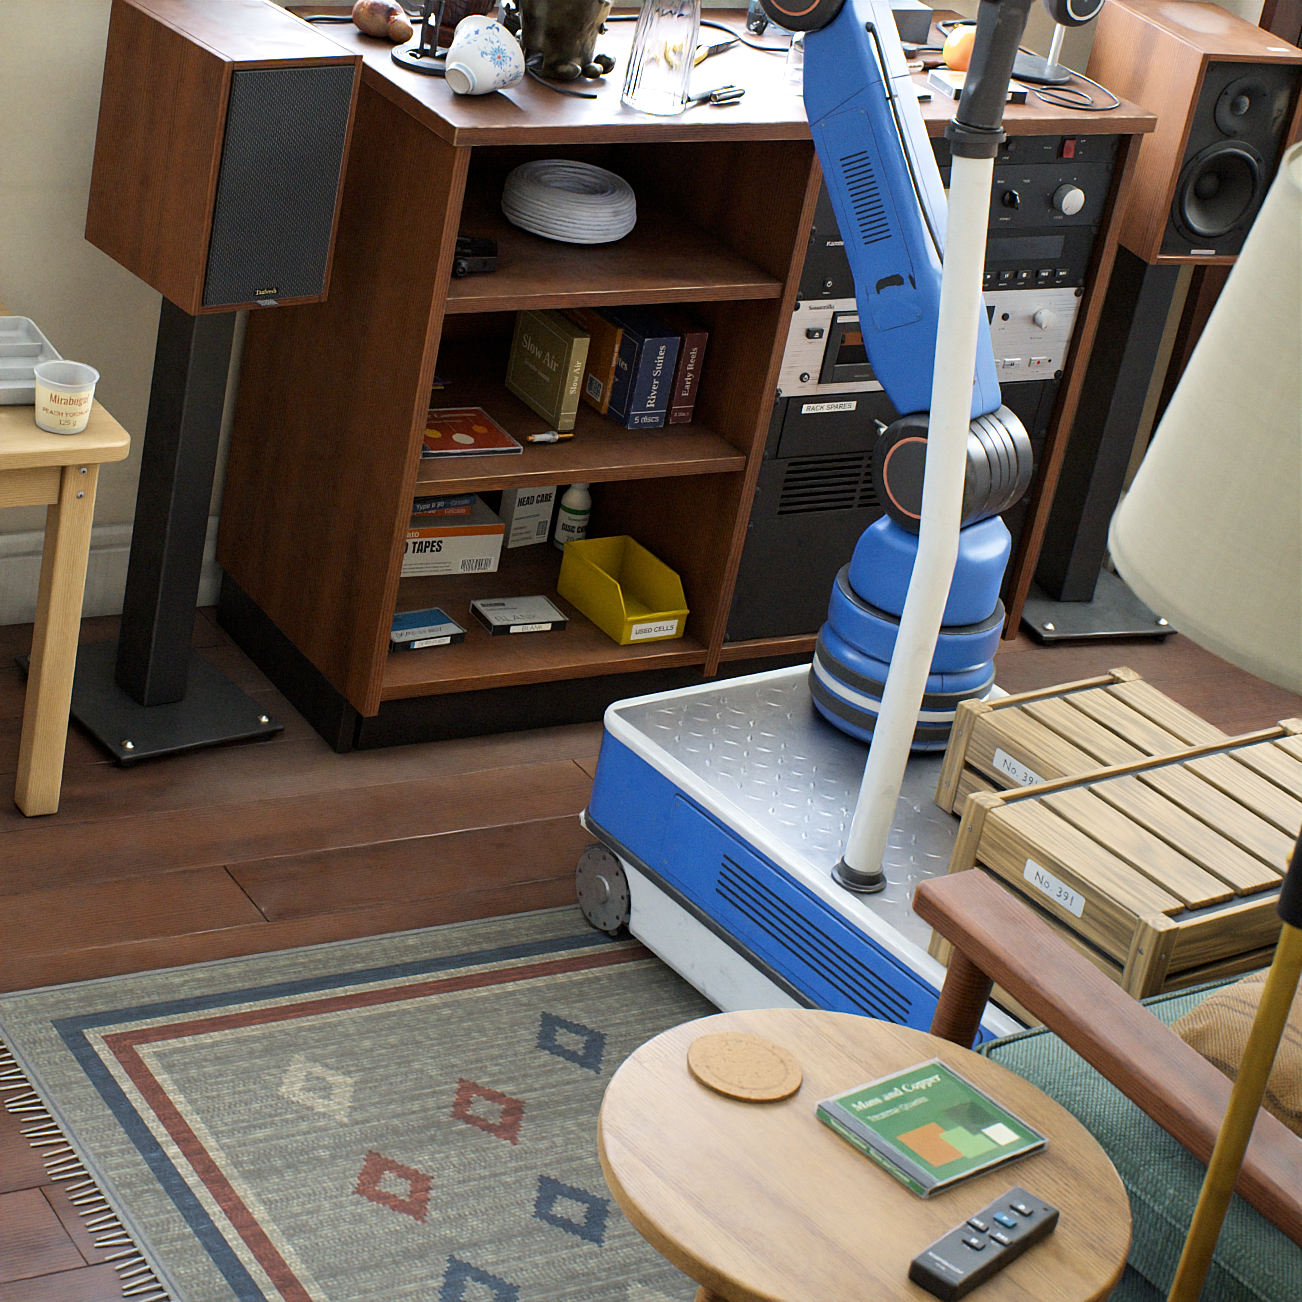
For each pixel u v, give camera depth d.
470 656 4.060
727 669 4.283
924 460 3.532
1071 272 4.218
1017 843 3.126
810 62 3.554
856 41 3.509
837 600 3.642
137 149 3.728
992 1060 2.812
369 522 3.900
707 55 4.069
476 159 4.207
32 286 4.019
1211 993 2.952
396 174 3.779
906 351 3.545
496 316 4.334
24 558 4.173
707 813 3.492
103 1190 3.127
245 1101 3.300
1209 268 4.710
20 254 3.991
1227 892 3.075
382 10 3.888
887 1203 2.416
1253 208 4.446
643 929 3.611
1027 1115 2.556
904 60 3.561
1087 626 4.677
